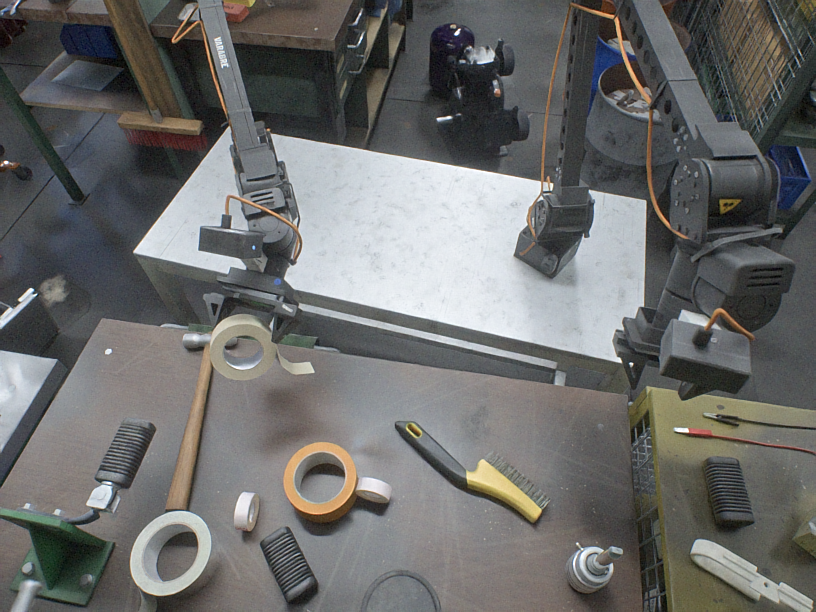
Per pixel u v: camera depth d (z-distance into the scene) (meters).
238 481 0.855
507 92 2.950
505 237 1.140
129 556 0.791
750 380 1.915
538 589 0.763
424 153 2.651
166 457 0.878
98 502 0.721
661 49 0.595
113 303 2.126
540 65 3.106
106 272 2.219
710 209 0.505
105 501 0.721
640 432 0.977
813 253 2.263
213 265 1.099
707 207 0.496
